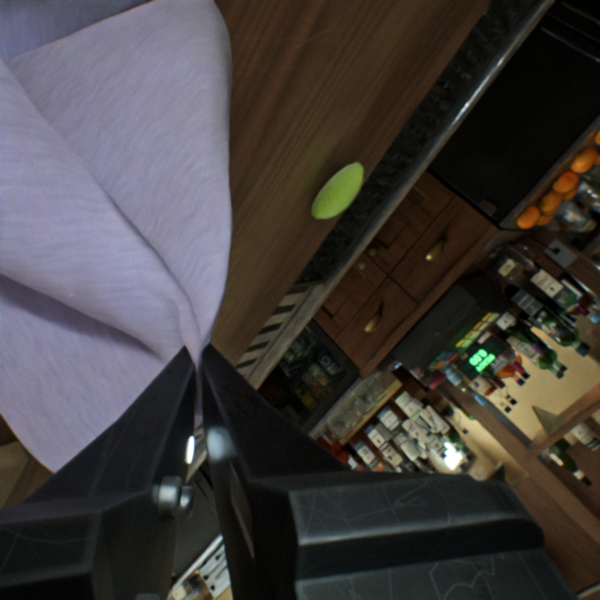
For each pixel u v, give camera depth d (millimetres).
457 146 1739
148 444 78
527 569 52
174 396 93
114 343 136
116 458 74
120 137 134
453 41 309
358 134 313
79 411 125
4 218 100
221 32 155
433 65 314
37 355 135
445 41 303
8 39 139
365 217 443
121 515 55
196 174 127
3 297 142
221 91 147
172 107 132
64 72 136
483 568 52
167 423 84
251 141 249
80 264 104
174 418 86
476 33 344
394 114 325
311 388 2425
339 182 317
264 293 394
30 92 135
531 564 53
